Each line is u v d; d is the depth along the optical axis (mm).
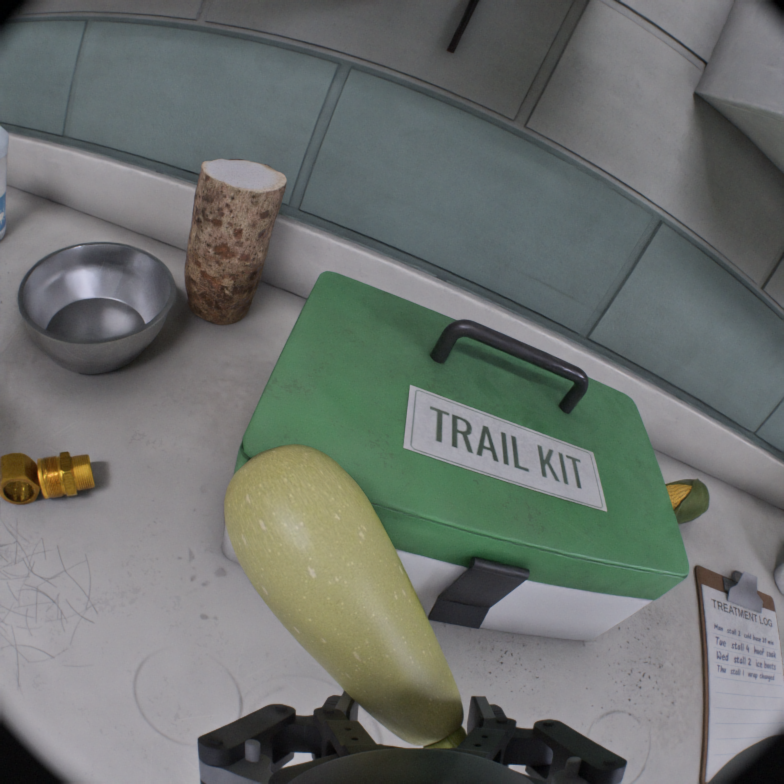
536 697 315
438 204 532
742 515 641
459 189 518
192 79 464
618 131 444
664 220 496
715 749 282
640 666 363
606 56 394
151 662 238
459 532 267
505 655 340
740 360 579
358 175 524
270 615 303
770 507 708
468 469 299
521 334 592
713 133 413
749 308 530
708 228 484
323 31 423
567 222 520
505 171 497
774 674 378
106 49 431
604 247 528
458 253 564
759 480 682
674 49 369
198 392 428
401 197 533
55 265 398
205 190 402
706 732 302
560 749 120
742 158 419
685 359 595
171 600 278
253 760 109
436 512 264
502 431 340
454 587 289
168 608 273
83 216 557
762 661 393
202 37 429
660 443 662
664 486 371
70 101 479
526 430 352
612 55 392
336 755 116
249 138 508
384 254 581
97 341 341
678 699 337
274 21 418
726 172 436
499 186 509
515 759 137
